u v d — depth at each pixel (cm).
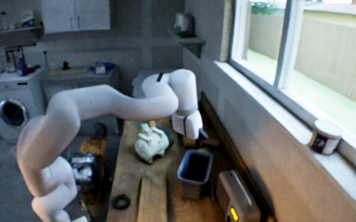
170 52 311.8
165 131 120.2
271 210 77.3
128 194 94.7
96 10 244.9
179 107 65.0
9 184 198.1
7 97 234.5
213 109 159.3
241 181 83.4
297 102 72.0
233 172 83.3
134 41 298.6
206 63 178.4
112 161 250.3
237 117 114.5
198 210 87.8
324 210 48.9
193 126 69.1
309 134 60.4
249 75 111.0
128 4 274.8
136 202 90.7
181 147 130.1
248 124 100.6
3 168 219.5
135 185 100.2
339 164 47.0
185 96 61.7
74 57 297.1
